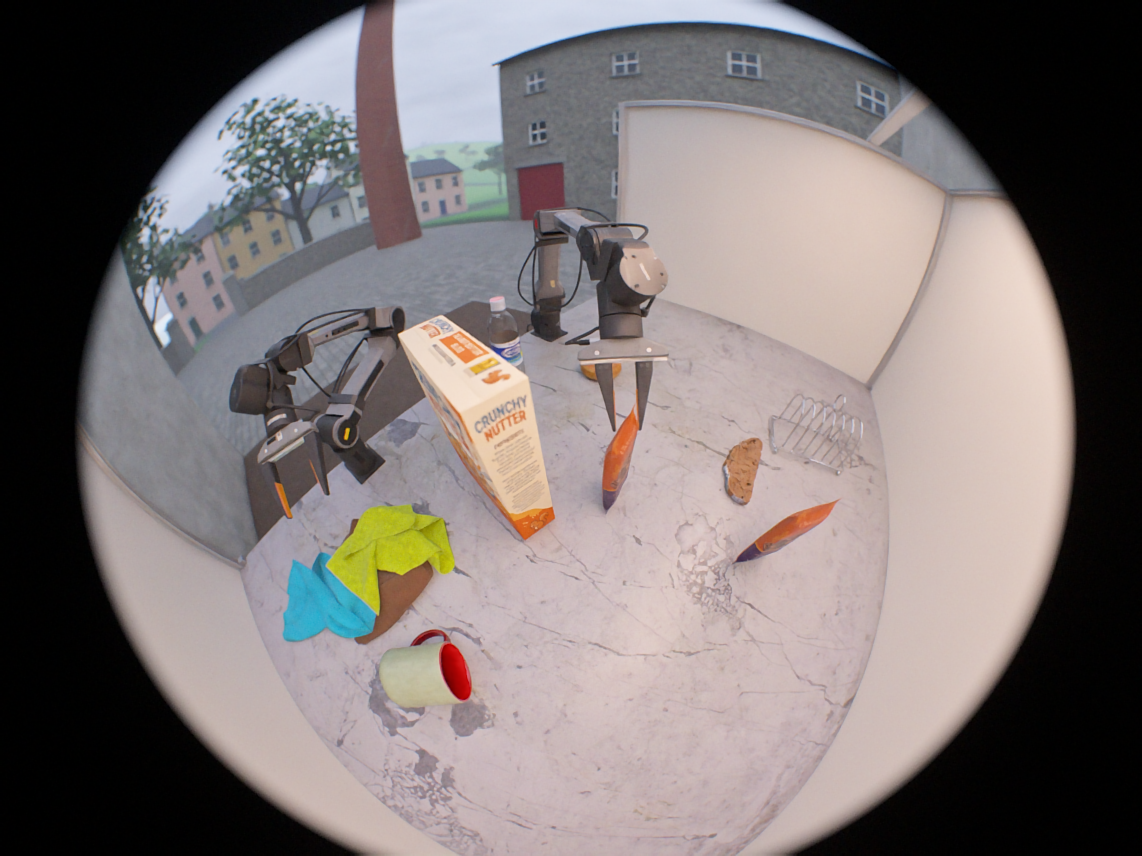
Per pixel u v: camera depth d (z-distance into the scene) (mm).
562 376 715
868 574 323
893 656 161
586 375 695
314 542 398
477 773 166
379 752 156
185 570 139
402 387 2023
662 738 212
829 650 252
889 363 590
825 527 408
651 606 356
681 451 548
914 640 141
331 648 268
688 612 344
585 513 465
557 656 310
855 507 425
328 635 283
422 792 116
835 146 284
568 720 242
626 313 336
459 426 247
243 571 311
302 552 379
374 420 1780
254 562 335
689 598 359
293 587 322
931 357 355
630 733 223
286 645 241
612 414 375
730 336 877
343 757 121
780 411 624
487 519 457
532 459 307
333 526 427
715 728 210
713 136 494
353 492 483
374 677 253
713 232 763
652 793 141
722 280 871
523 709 252
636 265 270
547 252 597
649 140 611
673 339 846
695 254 862
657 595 367
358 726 181
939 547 198
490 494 410
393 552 366
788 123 318
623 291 288
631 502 477
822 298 672
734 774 140
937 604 139
